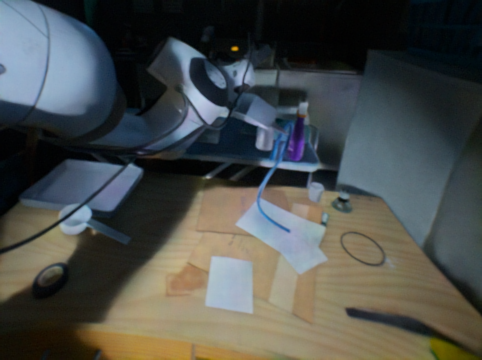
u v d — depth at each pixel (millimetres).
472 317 638
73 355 599
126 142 386
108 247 707
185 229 770
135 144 403
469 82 684
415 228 833
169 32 3002
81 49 238
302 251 715
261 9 2721
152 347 573
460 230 773
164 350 572
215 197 891
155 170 2404
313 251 715
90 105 259
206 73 419
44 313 572
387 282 661
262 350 522
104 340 580
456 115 717
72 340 587
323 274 663
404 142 904
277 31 2872
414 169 847
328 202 906
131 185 886
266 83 2313
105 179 963
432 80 804
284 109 1101
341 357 529
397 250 746
